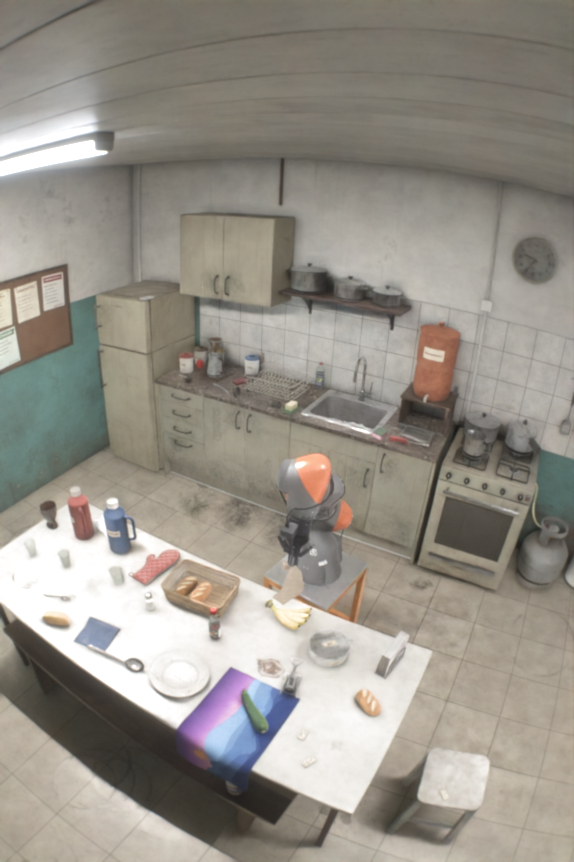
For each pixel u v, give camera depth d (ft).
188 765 5.497
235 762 4.707
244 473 12.604
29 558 7.310
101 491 13.247
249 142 6.303
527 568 10.286
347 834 5.712
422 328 10.134
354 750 4.882
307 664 6.014
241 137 5.522
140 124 3.794
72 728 7.036
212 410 12.283
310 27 1.224
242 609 6.820
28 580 6.883
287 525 5.076
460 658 8.821
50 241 11.142
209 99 2.706
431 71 1.611
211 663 5.953
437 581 10.780
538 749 6.746
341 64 1.703
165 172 12.258
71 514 7.585
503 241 9.142
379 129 3.878
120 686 5.482
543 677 8.186
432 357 10.038
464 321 10.273
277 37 1.356
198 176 11.864
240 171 11.280
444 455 10.981
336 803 4.266
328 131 4.454
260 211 11.515
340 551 8.457
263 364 13.281
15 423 11.847
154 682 5.521
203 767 5.042
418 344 10.367
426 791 5.128
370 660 6.076
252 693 5.568
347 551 11.663
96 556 7.537
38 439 12.701
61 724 7.062
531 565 10.173
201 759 4.957
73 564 7.320
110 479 13.776
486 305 9.789
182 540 11.742
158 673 5.672
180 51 1.513
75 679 6.507
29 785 5.843
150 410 13.098
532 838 5.175
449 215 9.476
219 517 12.596
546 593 10.274
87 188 11.538
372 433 10.597
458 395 10.996
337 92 2.357
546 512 10.976
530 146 3.121
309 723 5.220
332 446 11.016
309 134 4.888
